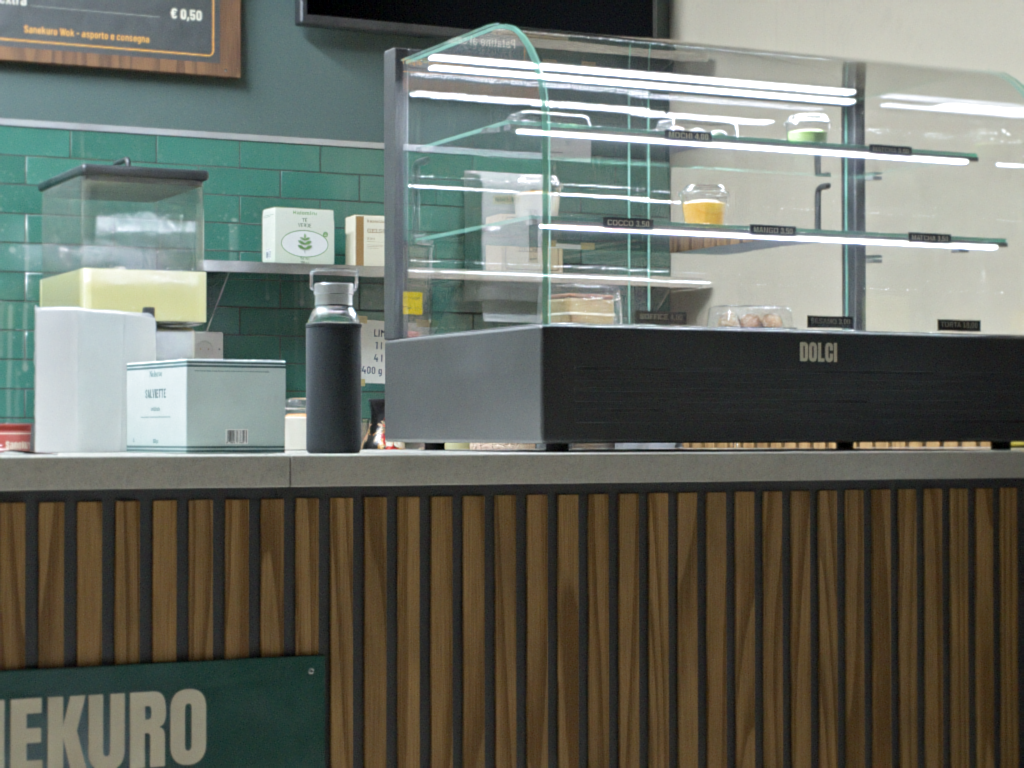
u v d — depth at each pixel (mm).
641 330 2892
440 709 2739
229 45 4938
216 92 4957
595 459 2799
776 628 2969
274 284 5008
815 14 4911
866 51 4730
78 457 2496
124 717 2548
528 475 2755
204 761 2591
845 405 3037
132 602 2563
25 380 4744
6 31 4709
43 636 2515
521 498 2806
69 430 2897
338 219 5082
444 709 2742
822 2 4886
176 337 4475
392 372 3275
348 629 2685
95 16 4798
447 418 3090
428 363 3153
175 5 4882
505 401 2919
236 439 2734
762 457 2914
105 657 2556
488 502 2785
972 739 3124
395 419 3263
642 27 5372
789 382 2994
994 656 3145
